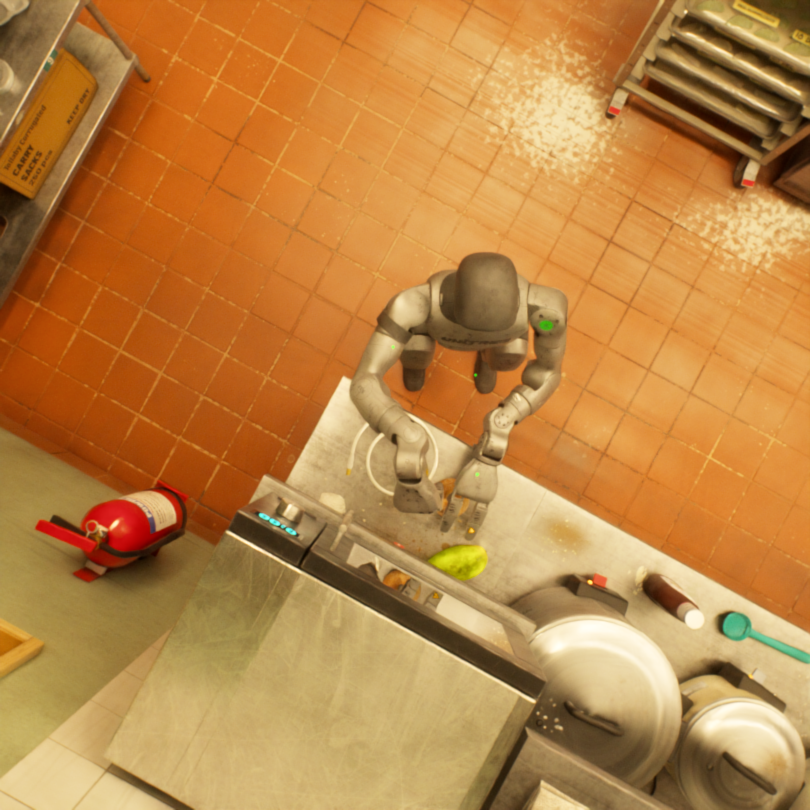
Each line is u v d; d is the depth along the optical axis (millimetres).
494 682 1109
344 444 1796
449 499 1697
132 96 2701
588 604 1755
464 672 1110
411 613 1113
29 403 2680
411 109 2700
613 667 1607
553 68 2701
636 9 2706
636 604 1967
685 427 2676
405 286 2688
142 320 2685
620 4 2706
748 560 2667
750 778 1677
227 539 1114
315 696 1109
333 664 1110
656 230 2690
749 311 2685
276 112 2701
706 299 2685
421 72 2701
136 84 2701
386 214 2692
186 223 2693
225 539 1114
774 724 1739
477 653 1112
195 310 2687
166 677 1110
